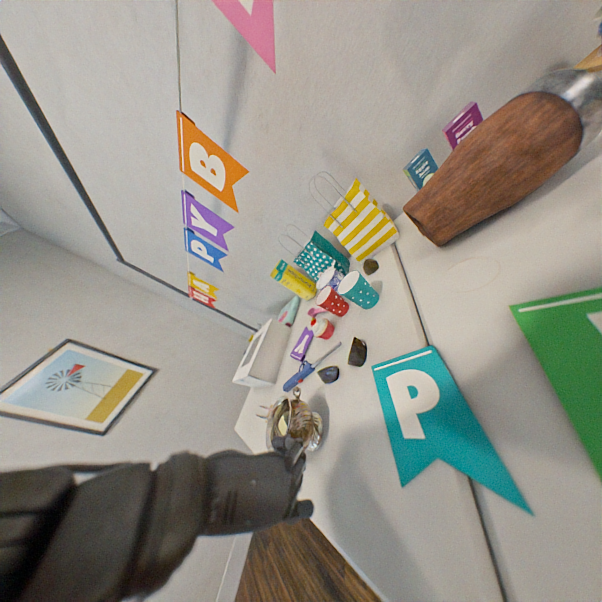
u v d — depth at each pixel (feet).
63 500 0.248
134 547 0.235
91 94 1.390
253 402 2.253
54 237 3.594
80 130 1.654
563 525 0.296
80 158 1.912
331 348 1.280
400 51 0.910
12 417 2.570
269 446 0.861
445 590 0.362
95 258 3.928
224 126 1.387
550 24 0.737
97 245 3.424
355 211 1.286
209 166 1.004
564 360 0.381
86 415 3.077
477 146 0.584
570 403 0.350
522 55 0.820
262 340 2.104
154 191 2.060
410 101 1.050
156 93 1.301
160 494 0.282
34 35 1.159
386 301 1.099
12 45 1.226
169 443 3.635
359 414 0.822
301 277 2.364
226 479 0.365
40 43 1.188
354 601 1.812
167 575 0.241
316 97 1.138
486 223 0.772
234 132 1.406
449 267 0.826
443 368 0.591
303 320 2.315
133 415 3.486
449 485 0.450
